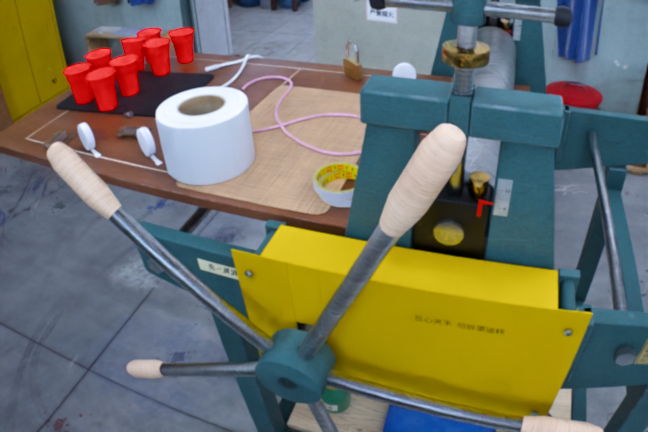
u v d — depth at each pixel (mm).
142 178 772
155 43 1157
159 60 1128
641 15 2199
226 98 798
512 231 562
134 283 1643
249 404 921
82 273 1653
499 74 868
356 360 630
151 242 527
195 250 722
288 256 576
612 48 2311
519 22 1090
